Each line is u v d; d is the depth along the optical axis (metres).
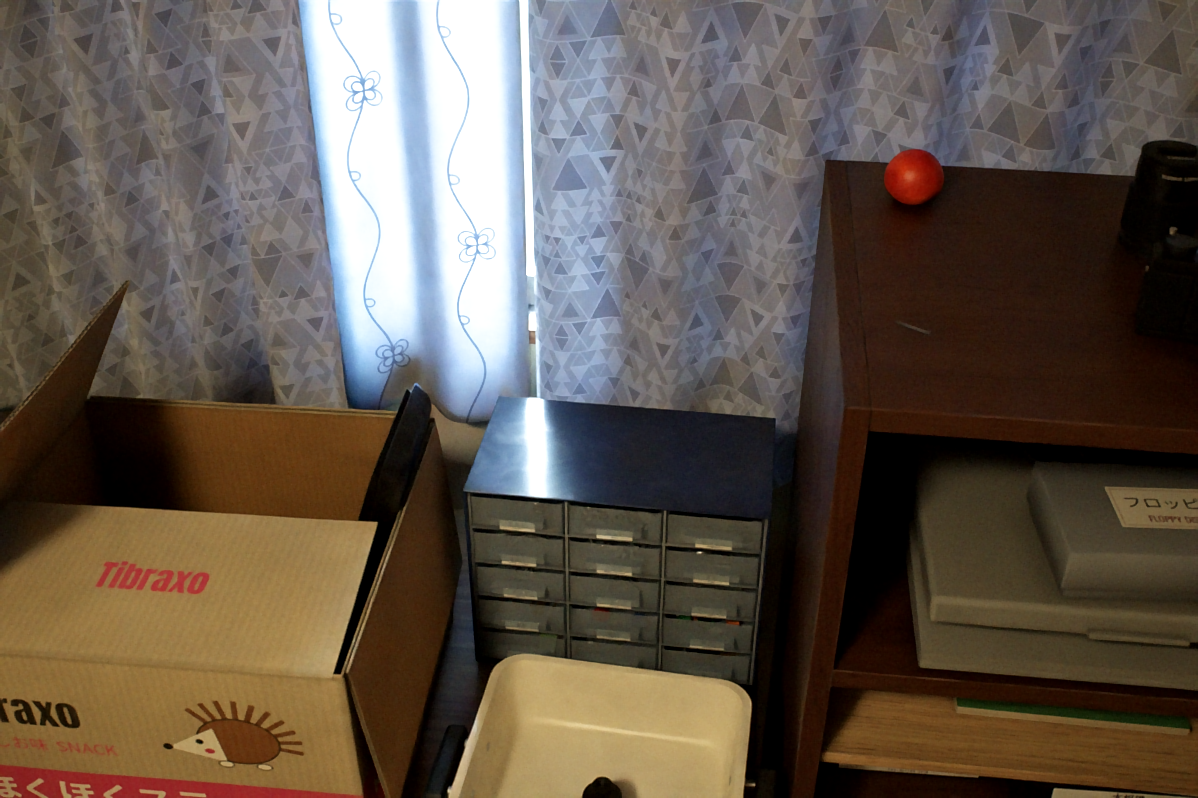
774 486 1.574
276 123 1.388
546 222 1.434
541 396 1.595
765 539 1.250
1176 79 1.227
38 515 1.143
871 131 1.334
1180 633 0.999
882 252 1.123
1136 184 1.093
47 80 1.418
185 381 1.643
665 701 1.282
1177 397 0.923
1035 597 1.012
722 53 1.300
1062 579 0.996
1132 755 1.129
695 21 1.259
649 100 1.332
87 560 1.092
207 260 1.499
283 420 1.308
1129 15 1.237
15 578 1.074
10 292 1.555
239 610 1.044
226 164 1.470
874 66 1.297
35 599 1.053
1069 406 0.913
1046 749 1.136
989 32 1.268
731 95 1.334
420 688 1.192
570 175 1.394
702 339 1.496
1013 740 1.145
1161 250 0.974
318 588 1.065
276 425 1.313
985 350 0.980
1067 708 1.164
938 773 1.318
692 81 1.295
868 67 1.301
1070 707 1.165
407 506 1.173
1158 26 1.224
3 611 1.042
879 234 1.154
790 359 1.468
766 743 1.696
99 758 1.070
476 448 1.780
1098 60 1.257
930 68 1.252
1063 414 0.904
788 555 1.493
